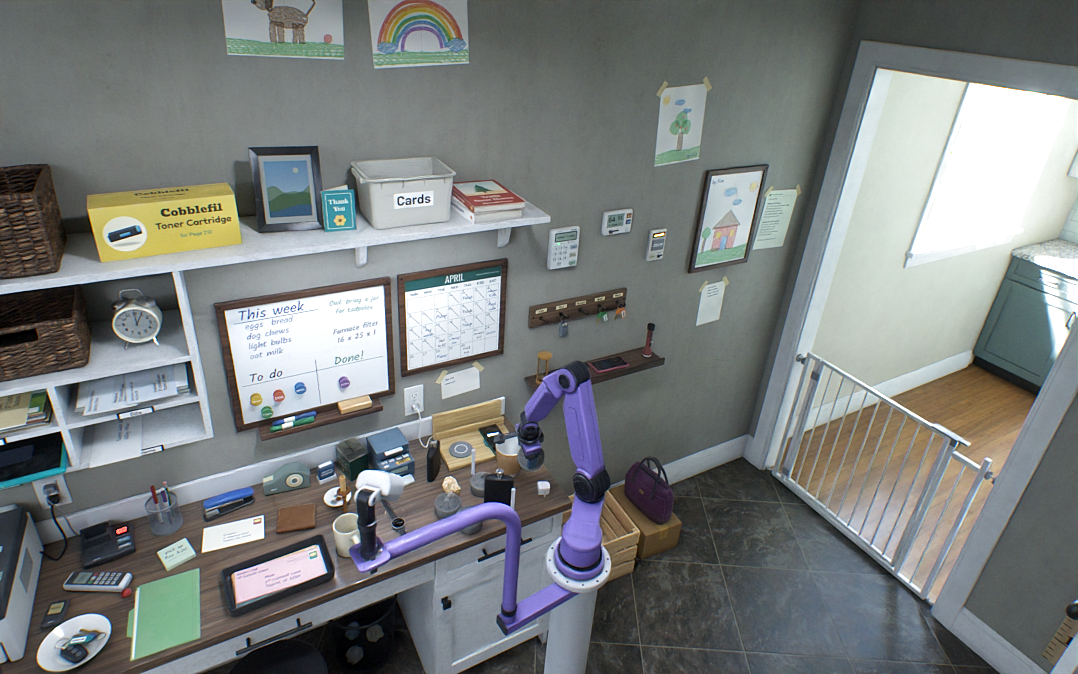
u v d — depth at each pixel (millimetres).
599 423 2816
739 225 2710
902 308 3759
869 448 3659
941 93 3054
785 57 2451
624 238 2429
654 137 2296
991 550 2417
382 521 1959
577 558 1533
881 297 3583
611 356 2651
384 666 2328
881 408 4030
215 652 1650
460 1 1757
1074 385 2091
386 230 1691
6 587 1482
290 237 1605
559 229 2231
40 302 1517
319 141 1729
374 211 1662
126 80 1462
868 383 3946
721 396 3203
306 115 1685
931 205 3411
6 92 1368
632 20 2051
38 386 1393
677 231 2555
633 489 2904
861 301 3493
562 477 2846
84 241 1499
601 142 2190
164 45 1470
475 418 2362
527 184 2113
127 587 1680
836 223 2815
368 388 2125
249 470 2027
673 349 2856
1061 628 2247
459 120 1902
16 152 1419
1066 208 4321
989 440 3804
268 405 1970
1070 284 3952
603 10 1985
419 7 1710
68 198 1502
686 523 3050
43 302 1523
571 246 2277
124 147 1514
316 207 1647
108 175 1522
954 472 3519
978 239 3775
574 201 2238
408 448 2153
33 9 1334
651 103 2226
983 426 3928
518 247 2202
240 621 1633
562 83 2021
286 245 1558
